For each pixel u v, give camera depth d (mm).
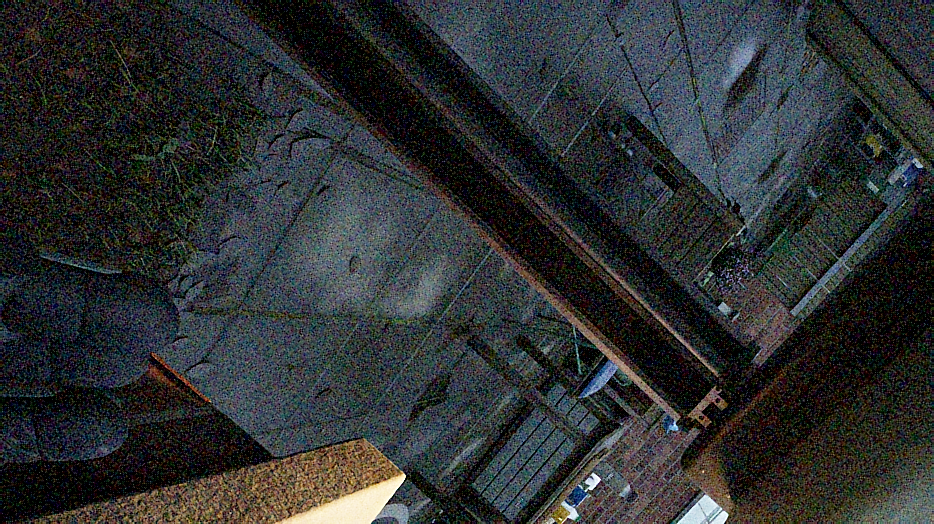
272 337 1578
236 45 989
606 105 2103
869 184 8379
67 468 325
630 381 4551
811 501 383
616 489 3010
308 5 565
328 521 380
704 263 2444
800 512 385
